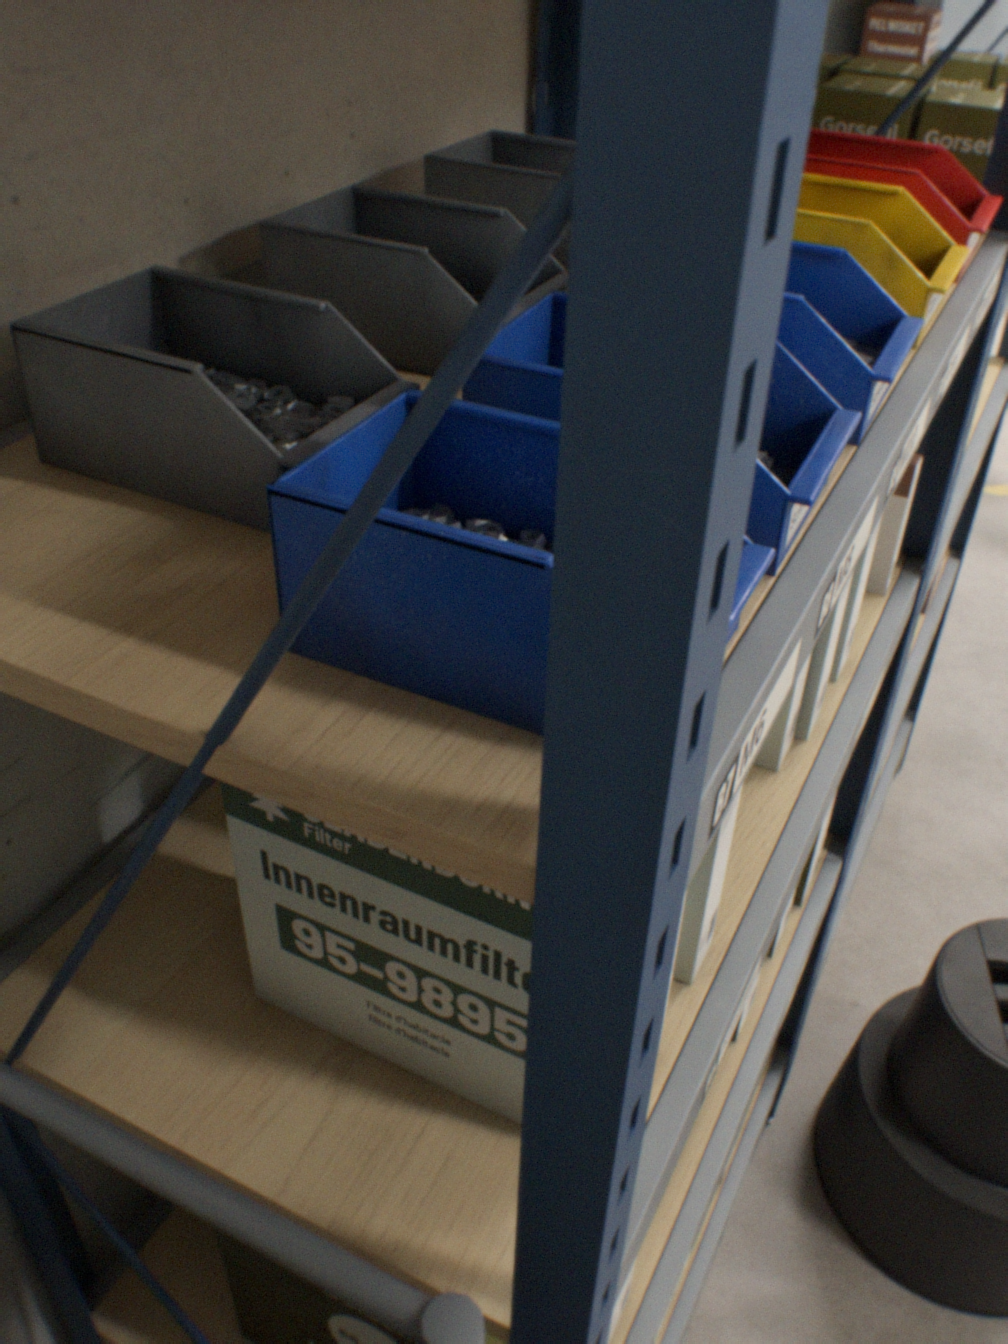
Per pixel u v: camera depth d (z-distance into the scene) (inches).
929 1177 56.98
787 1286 60.32
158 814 18.71
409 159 37.68
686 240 9.78
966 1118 55.73
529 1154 18.68
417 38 36.07
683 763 13.43
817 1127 66.58
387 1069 27.54
